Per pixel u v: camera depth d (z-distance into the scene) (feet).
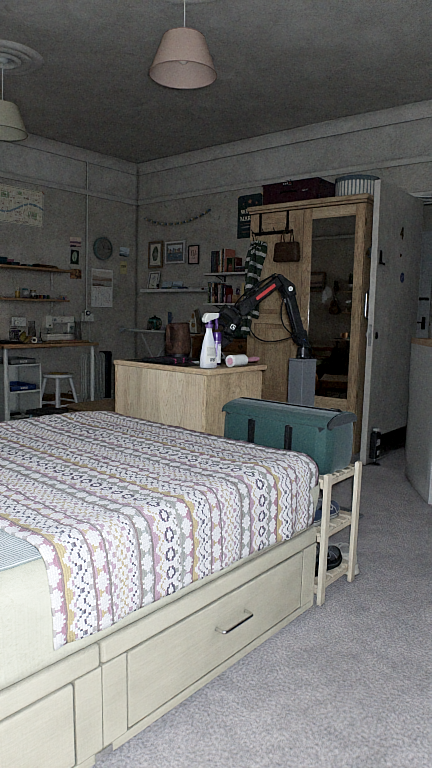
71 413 7.930
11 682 3.247
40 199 18.038
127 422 7.578
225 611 4.952
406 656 5.560
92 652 3.788
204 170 18.951
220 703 4.828
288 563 5.729
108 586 3.729
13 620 3.218
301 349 9.327
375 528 9.053
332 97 13.813
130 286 21.373
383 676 5.235
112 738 4.009
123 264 20.996
